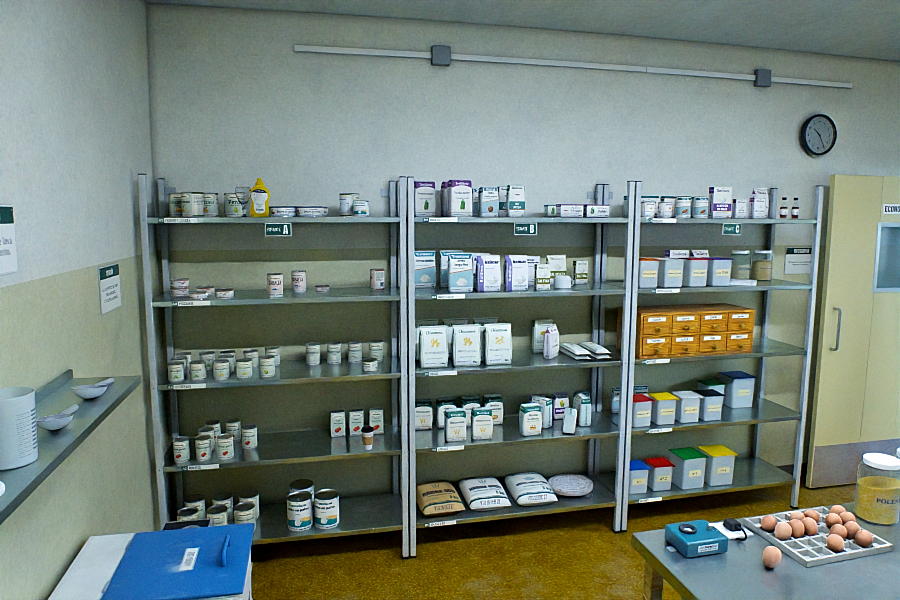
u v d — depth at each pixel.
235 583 1.783
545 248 3.609
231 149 3.165
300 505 3.096
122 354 2.526
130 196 2.694
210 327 3.252
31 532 1.647
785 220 3.470
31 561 1.637
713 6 3.022
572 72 3.513
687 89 3.683
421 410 3.413
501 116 3.454
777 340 4.049
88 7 2.184
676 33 3.490
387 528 3.173
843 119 3.954
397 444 3.212
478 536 3.448
